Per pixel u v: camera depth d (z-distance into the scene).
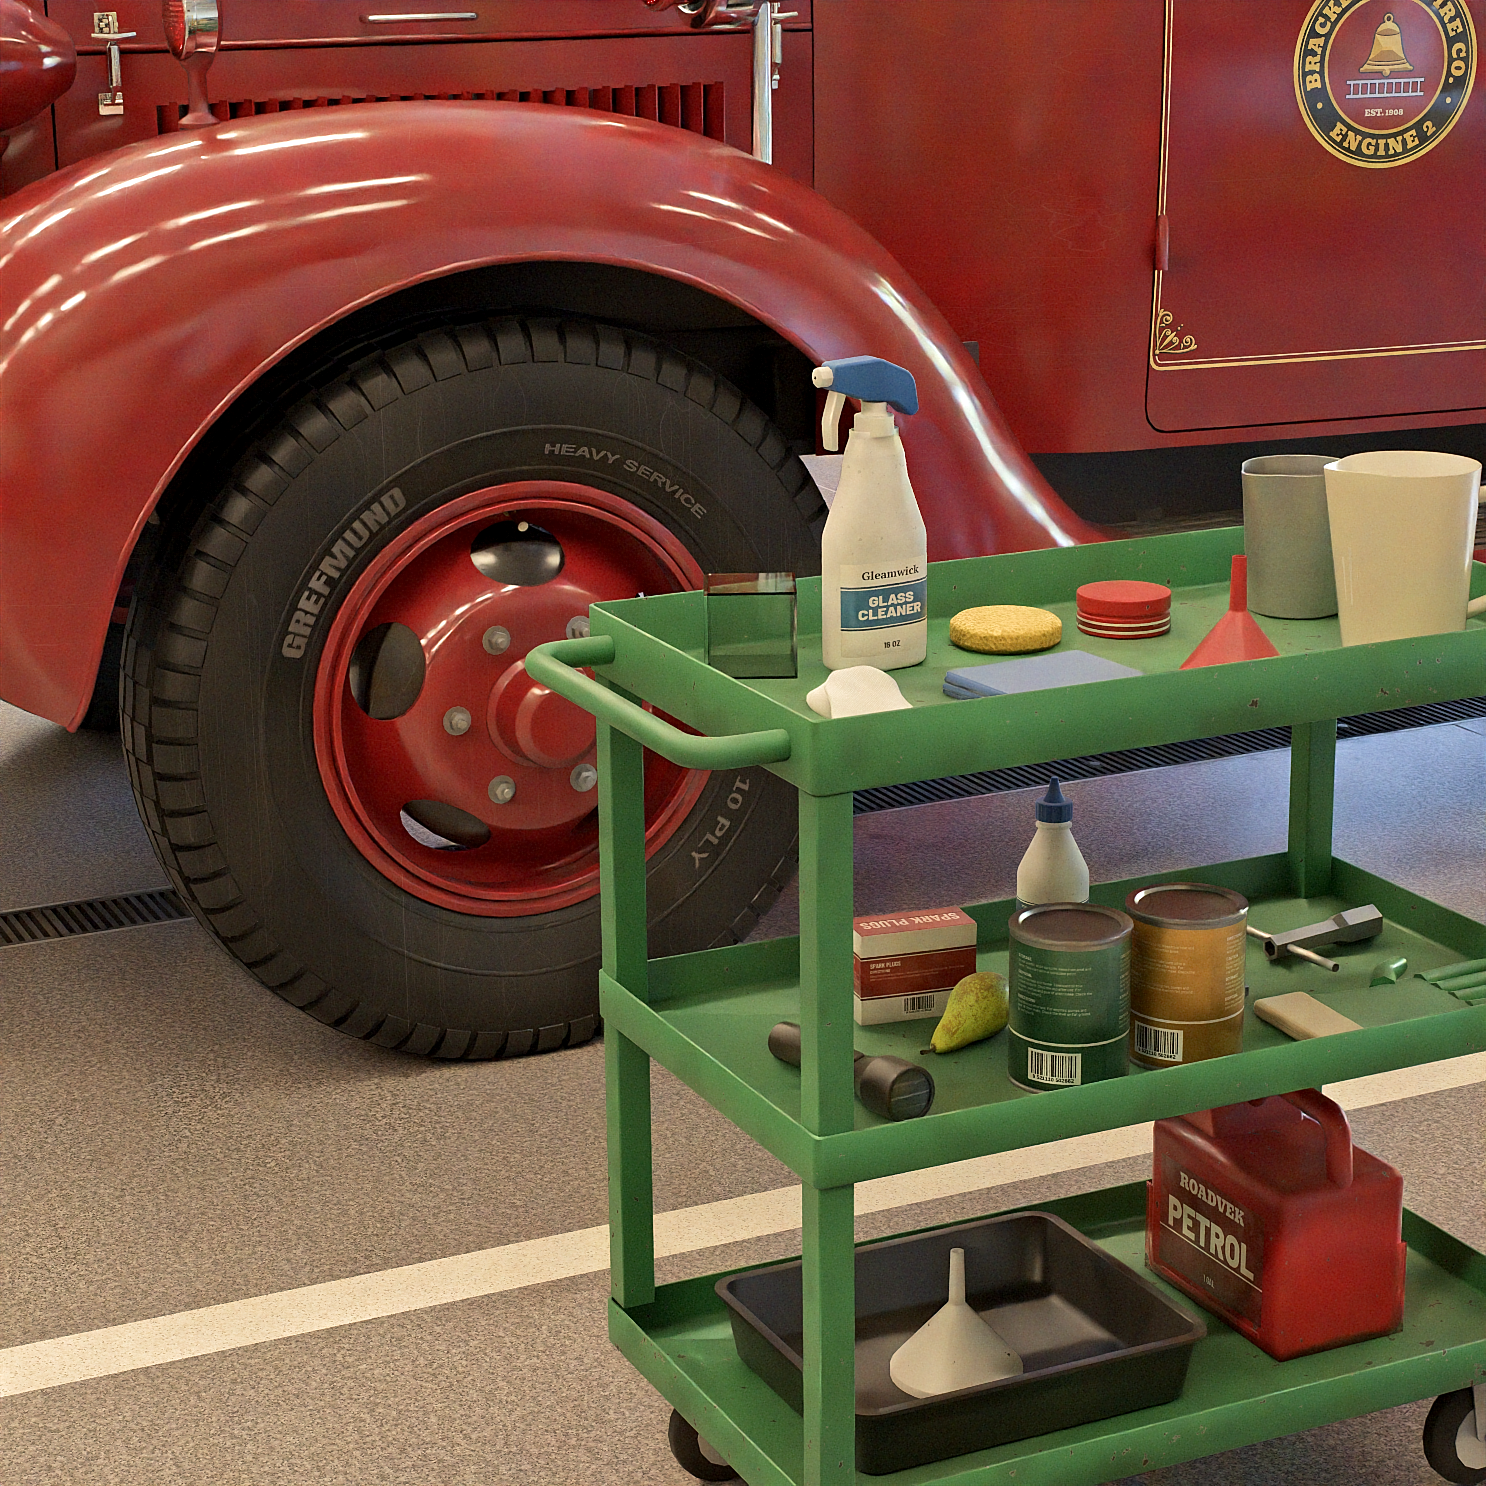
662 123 3.908
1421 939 3.003
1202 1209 2.942
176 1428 3.065
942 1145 2.508
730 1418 2.693
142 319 3.542
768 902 4.081
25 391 3.535
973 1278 2.994
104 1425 3.072
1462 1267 3.016
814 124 4.351
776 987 2.900
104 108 4.029
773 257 3.835
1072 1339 2.906
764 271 3.827
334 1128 3.783
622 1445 3.021
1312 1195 2.832
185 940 4.446
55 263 3.549
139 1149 3.729
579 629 3.823
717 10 3.906
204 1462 2.999
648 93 4.257
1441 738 5.364
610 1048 2.841
